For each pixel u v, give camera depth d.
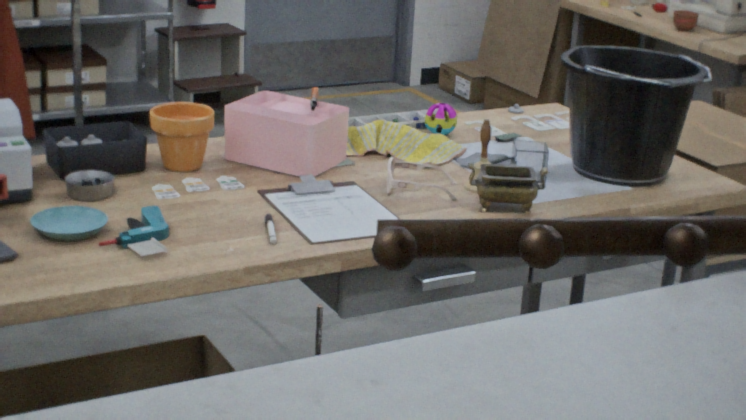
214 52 6.420
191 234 2.375
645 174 2.780
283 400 0.358
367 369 0.379
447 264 2.528
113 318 4.023
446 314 4.197
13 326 3.927
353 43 6.928
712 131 3.236
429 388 0.370
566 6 5.841
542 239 0.464
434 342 0.399
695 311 0.434
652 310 0.433
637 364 0.393
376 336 4.008
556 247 0.465
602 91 2.709
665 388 0.379
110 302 2.136
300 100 2.873
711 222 0.484
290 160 2.723
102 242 2.272
